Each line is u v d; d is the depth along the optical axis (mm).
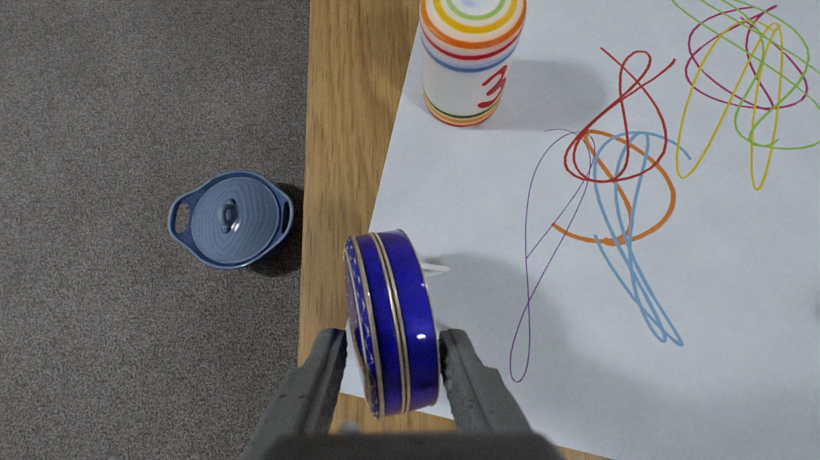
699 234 204
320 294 209
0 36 1199
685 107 222
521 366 194
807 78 222
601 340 194
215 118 1086
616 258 204
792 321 191
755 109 219
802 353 188
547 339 196
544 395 190
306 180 226
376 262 134
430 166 223
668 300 197
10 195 1064
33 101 1135
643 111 223
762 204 206
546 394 190
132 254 1002
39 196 1058
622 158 217
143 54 1153
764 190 208
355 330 136
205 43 1150
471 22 157
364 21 250
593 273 203
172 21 1177
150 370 927
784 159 211
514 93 231
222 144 1065
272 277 965
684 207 208
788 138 214
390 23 249
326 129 233
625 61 232
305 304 208
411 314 125
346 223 218
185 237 873
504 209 214
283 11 1162
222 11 1175
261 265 974
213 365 921
